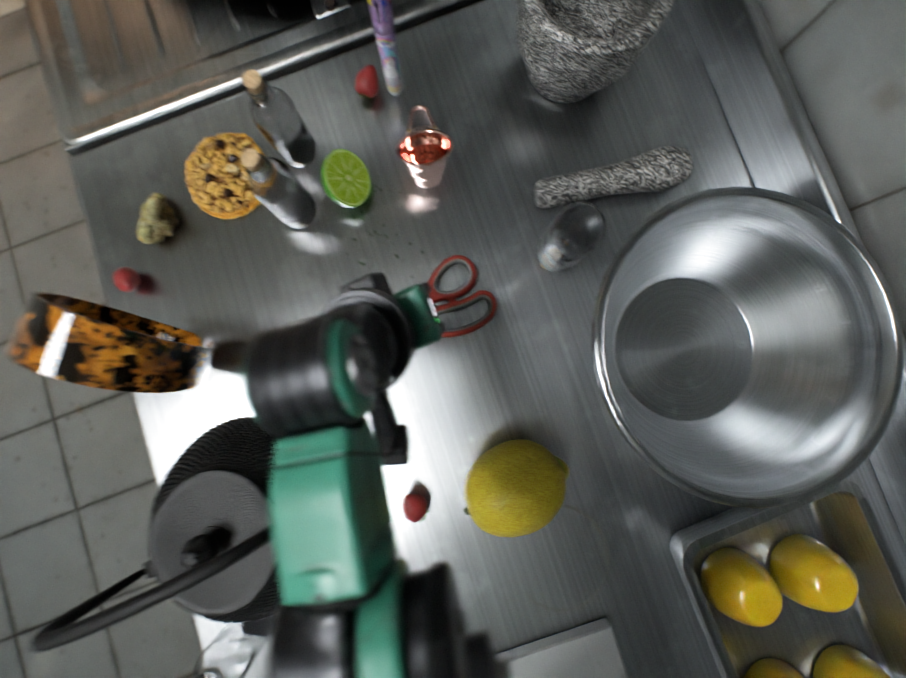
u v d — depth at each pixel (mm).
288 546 131
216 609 278
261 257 401
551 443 379
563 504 375
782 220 320
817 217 303
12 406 1296
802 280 338
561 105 404
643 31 309
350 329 147
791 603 360
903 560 363
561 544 372
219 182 398
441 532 376
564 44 313
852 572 327
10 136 1366
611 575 369
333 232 401
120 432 1279
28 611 1246
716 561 353
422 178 372
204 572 202
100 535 1257
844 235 301
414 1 413
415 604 135
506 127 404
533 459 321
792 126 338
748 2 343
